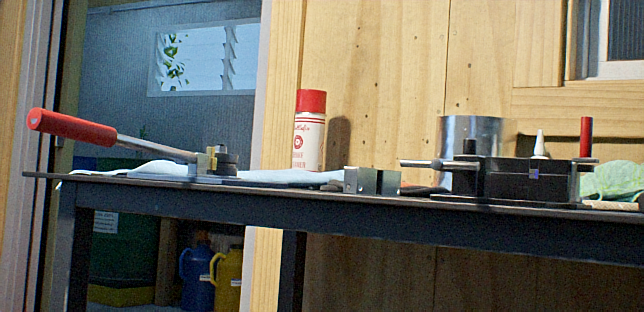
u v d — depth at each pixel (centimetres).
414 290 151.6
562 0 139.1
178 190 100.5
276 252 169.5
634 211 80.4
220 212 95.9
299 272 158.9
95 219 550.0
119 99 645.8
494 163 79.8
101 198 108.9
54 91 240.1
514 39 143.1
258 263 172.1
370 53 163.2
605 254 69.2
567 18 139.6
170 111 609.8
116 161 545.1
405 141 156.2
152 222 550.0
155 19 631.0
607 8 143.0
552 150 138.8
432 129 153.0
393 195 87.6
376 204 83.4
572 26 139.7
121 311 507.7
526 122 140.2
